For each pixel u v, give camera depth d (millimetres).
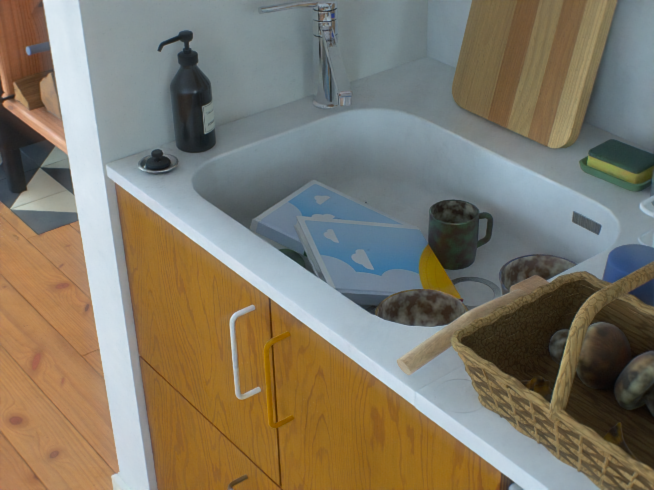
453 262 1796
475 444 1233
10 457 2488
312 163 1966
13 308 2995
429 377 1316
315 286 1489
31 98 2842
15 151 3486
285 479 1694
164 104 1841
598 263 1521
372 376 1381
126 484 2295
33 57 2918
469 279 1782
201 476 1978
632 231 1591
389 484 1440
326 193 1911
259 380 1648
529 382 1244
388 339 1383
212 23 1835
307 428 1575
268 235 1767
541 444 1211
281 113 1965
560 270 1703
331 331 1405
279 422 1587
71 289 3068
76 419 2595
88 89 1752
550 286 1323
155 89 1818
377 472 1455
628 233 1587
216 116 1918
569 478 1165
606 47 1809
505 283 1685
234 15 1856
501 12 1860
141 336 1979
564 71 1772
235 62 1897
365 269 1682
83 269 3155
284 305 1482
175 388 1941
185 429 1962
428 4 2123
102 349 2129
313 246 1702
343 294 1610
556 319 1338
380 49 2096
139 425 2107
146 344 1973
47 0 1761
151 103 1824
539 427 1179
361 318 1423
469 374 1242
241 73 1914
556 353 1299
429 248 1791
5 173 3545
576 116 1767
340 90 1664
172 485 2119
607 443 1083
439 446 1312
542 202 1758
